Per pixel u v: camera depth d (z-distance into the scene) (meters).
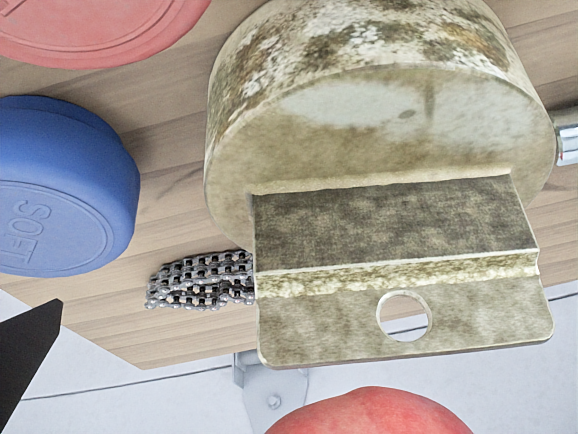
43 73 0.176
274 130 0.142
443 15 0.144
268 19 0.155
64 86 0.181
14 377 0.062
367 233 0.148
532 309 0.139
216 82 0.165
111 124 0.196
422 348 0.134
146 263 0.269
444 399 0.439
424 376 0.455
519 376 0.431
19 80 0.178
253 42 0.154
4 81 0.178
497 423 0.415
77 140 0.170
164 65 0.177
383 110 0.139
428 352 0.133
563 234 0.277
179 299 0.278
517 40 0.180
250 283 0.276
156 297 0.267
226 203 0.164
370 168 0.156
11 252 0.186
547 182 0.242
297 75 0.134
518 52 0.184
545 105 0.204
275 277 0.143
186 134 0.202
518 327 0.136
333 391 0.472
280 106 0.135
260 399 0.486
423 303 0.142
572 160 0.193
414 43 0.133
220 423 0.487
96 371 0.561
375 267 0.143
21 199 0.164
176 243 0.258
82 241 0.183
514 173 0.163
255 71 0.145
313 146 0.147
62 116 0.171
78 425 0.529
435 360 0.460
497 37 0.151
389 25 0.138
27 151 0.159
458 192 0.155
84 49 0.125
